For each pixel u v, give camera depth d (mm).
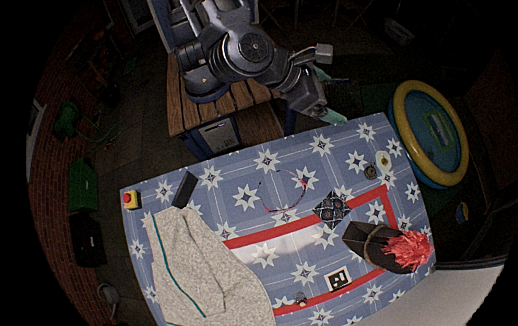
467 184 1406
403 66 1976
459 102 1899
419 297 405
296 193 689
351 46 2119
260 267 595
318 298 545
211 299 509
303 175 712
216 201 679
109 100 1665
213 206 672
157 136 1646
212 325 487
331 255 606
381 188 689
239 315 515
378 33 2347
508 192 977
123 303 978
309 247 620
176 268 552
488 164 1502
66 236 814
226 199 682
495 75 894
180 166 1536
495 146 1341
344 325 487
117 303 955
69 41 764
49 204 665
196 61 564
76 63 1092
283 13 2447
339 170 718
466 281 249
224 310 508
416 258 362
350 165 724
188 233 615
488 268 178
